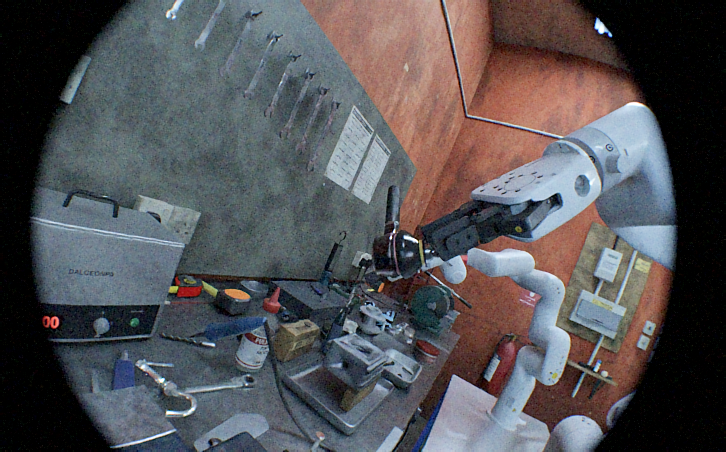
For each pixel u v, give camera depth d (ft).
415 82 4.925
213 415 1.255
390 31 3.782
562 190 0.780
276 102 2.477
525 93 7.485
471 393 3.764
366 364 1.751
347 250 4.868
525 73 7.556
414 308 4.415
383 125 4.312
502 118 7.682
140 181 1.879
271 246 3.272
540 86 7.320
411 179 6.083
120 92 1.561
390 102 4.495
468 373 7.014
